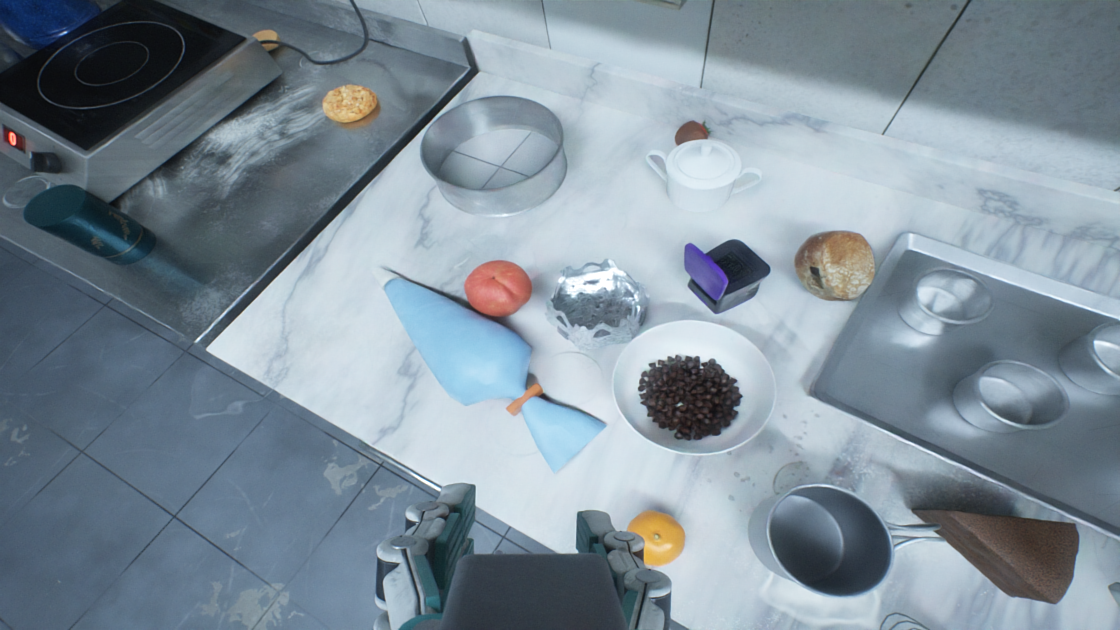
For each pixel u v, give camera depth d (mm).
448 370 620
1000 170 666
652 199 799
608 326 649
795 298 701
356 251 812
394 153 922
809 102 737
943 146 701
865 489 587
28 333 1879
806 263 645
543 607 96
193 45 936
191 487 1560
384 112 949
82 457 1641
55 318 1897
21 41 1100
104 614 1428
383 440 670
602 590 103
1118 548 541
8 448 1681
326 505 1495
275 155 928
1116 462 573
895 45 617
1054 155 646
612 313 698
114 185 885
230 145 951
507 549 1393
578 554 118
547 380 684
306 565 1427
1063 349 623
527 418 636
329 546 1443
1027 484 571
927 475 587
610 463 628
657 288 729
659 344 654
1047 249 695
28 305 1936
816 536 568
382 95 971
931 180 718
